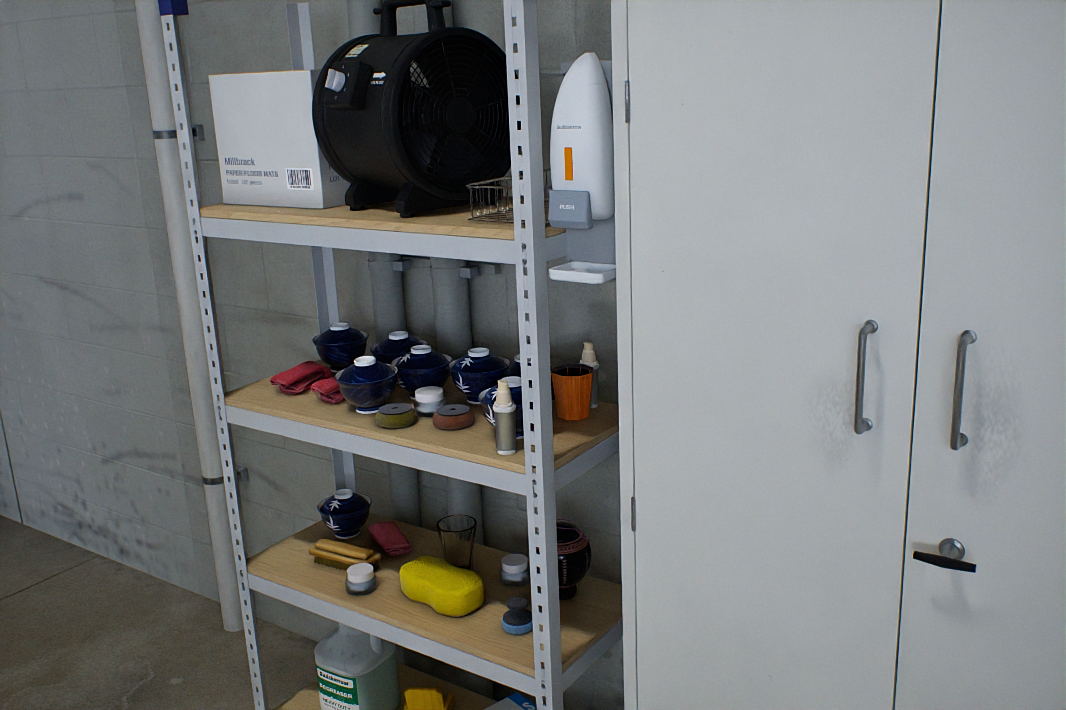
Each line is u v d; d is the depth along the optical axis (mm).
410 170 1742
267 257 2725
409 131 1737
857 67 1288
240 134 2034
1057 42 1156
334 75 1755
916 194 1286
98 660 2991
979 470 1328
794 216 1384
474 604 2036
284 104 1949
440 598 2021
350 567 2152
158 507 3352
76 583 3458
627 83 1471
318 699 2472
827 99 1319
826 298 1388
